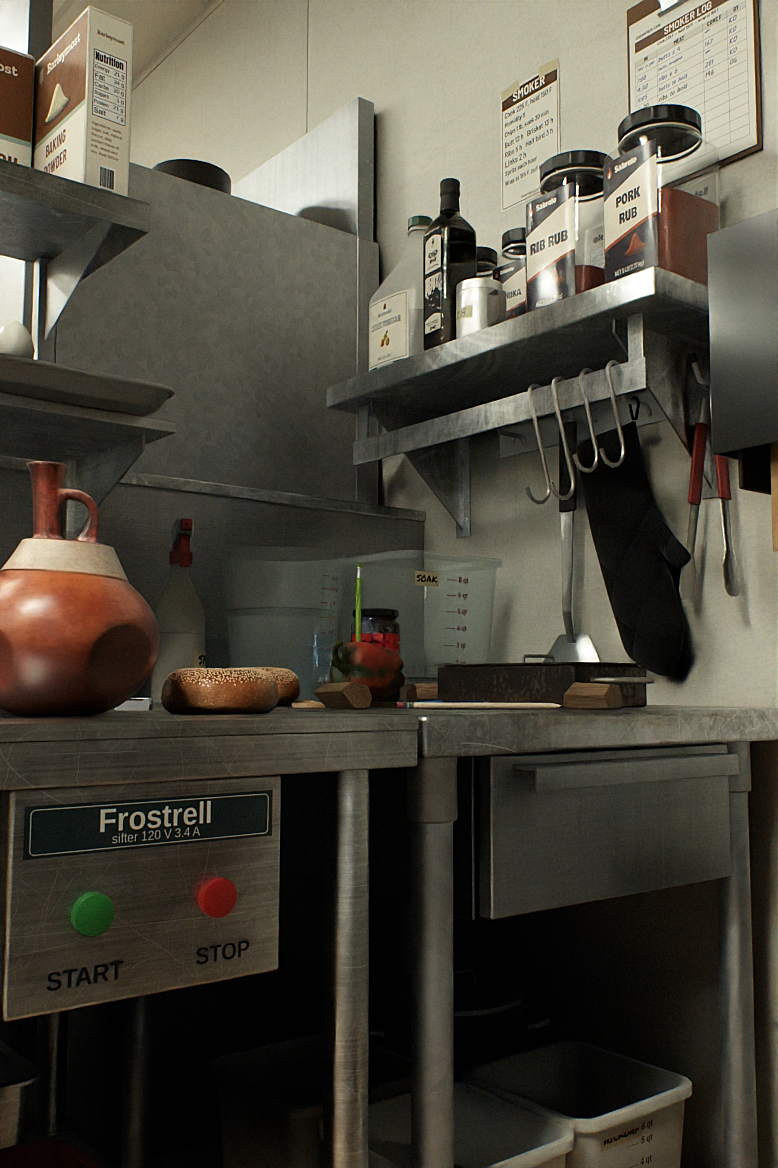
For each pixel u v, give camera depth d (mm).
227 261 1912
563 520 1673
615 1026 1592
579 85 1764
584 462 1593
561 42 1802
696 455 1478
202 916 821
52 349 1591
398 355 1785
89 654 876
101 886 773
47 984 744
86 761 768
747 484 1280
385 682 1301
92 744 772
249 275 1939
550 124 1808
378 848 1195
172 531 1567
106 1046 1556
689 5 1590
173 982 802
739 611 1470
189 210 1871
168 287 1835
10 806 738
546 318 1455
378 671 1298
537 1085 1458
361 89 2253
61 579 891
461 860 1089
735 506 1485
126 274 1788
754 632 1450
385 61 2192
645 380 1355
